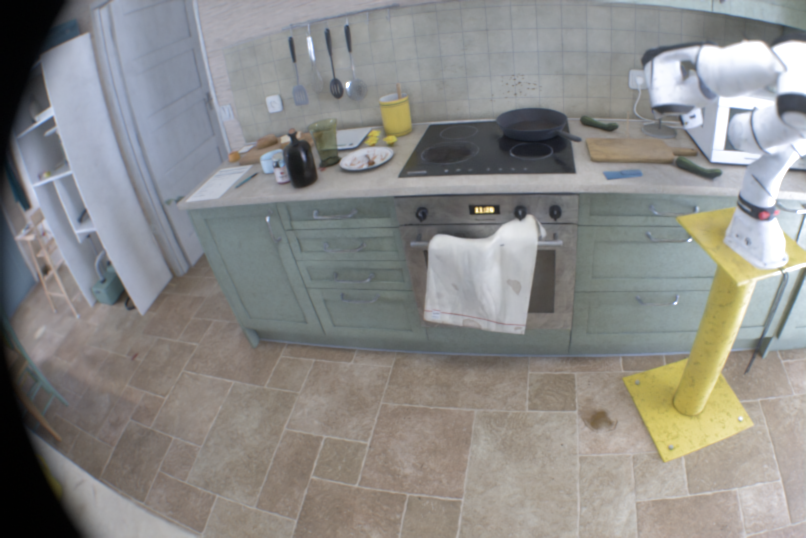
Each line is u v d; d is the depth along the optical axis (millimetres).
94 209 1889
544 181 1383
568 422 1696
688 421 1611
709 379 1484
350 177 1520
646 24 1552
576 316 1739
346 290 1771
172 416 1709
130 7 1752
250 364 2014
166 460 1497
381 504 1434
